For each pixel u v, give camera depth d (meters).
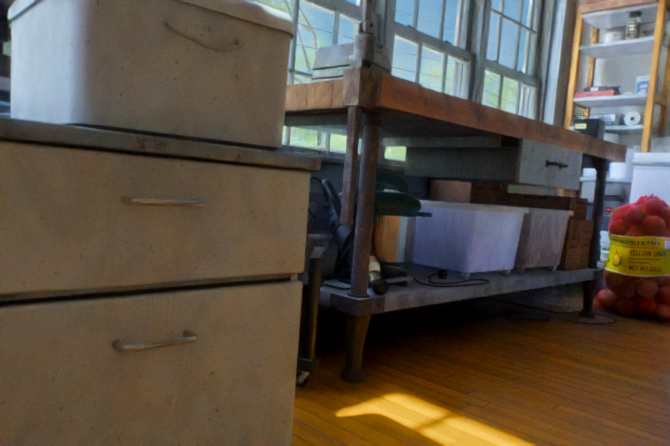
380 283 1.677
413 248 2.130
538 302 3.207
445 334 2.301
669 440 1.421
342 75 1.760
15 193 0.648
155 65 0.778
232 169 0.850
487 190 2.875
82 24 0.727
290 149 2.429
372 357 1.908
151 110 0.781
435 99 1.717
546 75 3.948
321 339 2.084
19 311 0.663
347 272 2.014
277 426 0.965
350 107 1.544
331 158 2.448
